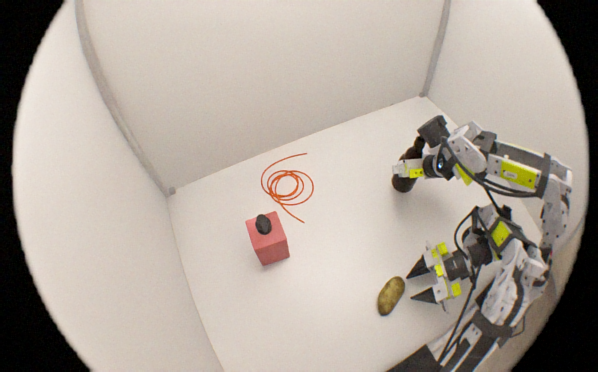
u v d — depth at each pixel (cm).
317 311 57.9
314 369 48.5
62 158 23.6
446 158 48.5
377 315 56.2
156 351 27.2
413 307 56.4
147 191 61.3
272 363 49.6
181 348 36.1
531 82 52.6
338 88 82.6
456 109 93.0
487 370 85.7
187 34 48.2
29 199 12.9
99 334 16.5
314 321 56.3
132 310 28.2
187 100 60.6
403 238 68.5
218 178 82.5
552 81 42.2
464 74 81.4
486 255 45.0
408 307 56.6
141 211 51.6
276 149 89.1
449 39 80.0
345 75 79.6
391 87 94.3
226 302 59.2
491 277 57.6
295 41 62.9
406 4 66.6
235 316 57.0
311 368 48.7
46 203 17.0
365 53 76.1
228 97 66.3
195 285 61.6
